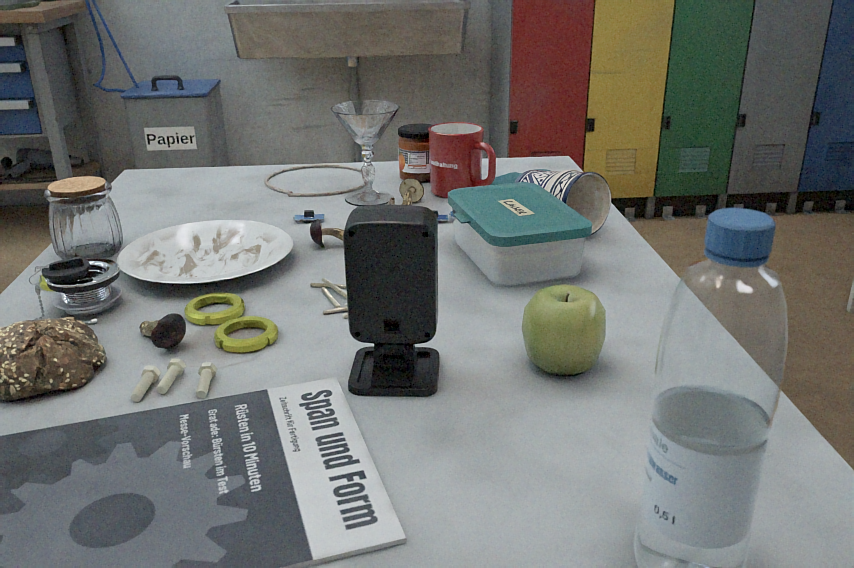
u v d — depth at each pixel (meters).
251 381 0.687
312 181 1.233
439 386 0.676
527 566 0.484
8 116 2.888
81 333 0.725
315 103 3.426
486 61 3.409
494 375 0.692
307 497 0.539
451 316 0.798
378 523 0.515
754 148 3.135
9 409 0.651
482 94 3.466
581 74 2.963
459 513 0.529
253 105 3.410
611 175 3.136
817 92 3.061
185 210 1.111
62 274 0.776
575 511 0.529
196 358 0.725
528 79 2.956
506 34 2.994
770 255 2.876
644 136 3.081
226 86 3.368
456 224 1.046
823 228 3.126
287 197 1.160
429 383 0.667
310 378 0.690
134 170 1.301
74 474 0.565
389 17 2.927
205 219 1.075
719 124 3.084
